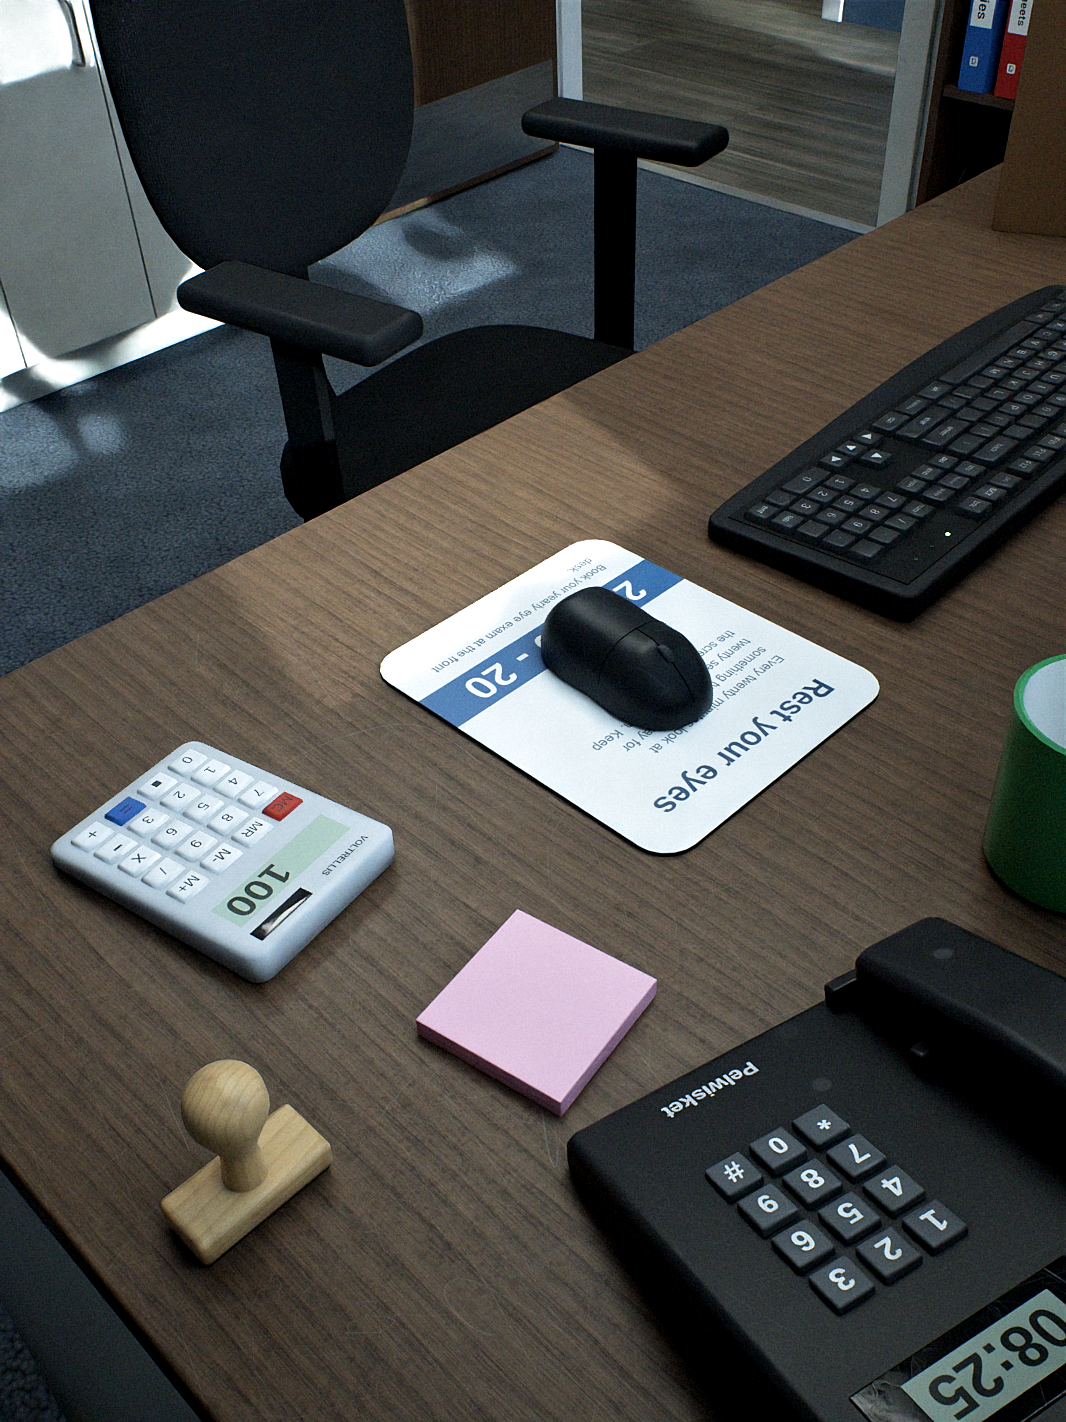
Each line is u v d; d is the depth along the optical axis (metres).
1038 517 0.909
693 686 0.755
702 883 0.677
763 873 0.681
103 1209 0.558
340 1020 0.623
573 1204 0.551
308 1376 0.505
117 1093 0.599
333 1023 0.622
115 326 2.648
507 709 0.777
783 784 0.728
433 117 3.252
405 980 0.639
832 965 0.636
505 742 0.756
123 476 2.456
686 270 3.034
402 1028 0.618
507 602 0.855
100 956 0.657
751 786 0.723
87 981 0.646
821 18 4.436
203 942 0.645
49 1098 0.598
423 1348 0.510
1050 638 0.812
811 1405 0.432
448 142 3.317
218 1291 0.530
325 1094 0.594
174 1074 0.605
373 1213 0.551
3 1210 0.679
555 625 0.787
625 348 1.704
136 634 0.849
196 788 0.721
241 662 0.824
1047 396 0.986
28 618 2.141
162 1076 0.604
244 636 0.843
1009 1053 0.503
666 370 1.085
